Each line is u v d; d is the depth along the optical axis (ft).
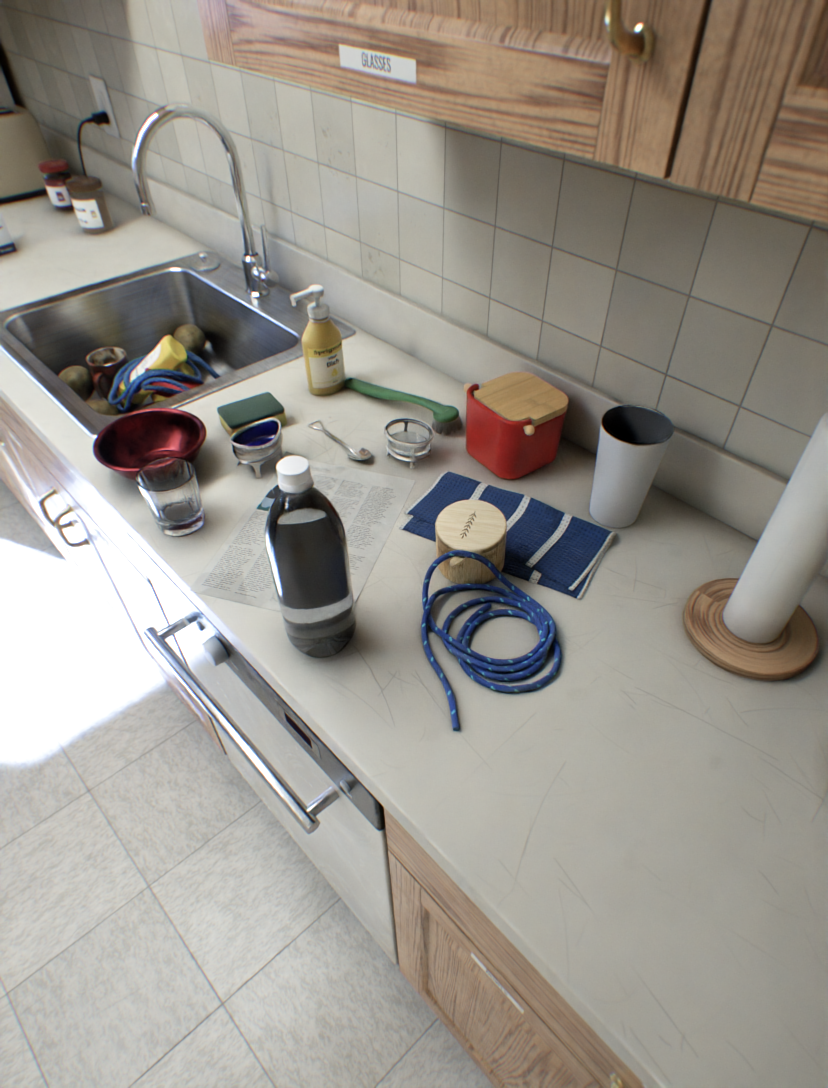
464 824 2.119
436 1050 4.155
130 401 4.425
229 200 4.904
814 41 1.227
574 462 3.428
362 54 1.985
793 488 2.135
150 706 5.895
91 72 5.472
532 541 3.010
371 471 3.380
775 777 2.226
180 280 5.157
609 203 2.774
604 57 1.499
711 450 2.956
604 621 2.696
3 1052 4.153
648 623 2.688
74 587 6.885
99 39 5.120
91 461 3.441
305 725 2.650
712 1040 1.722
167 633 3.518
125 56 4.967
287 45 2.200
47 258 5.258
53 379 3.985
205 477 3.349
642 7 1.392
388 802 2.210
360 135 3.618
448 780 2.223
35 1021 4.266
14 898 4.784
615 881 1.997
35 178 6.158
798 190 1.350
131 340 5.176
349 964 4.488
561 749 2.301
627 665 2.546
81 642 6.390
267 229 4.728
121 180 5.976
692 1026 1.743
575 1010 1.862
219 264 5.136
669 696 2.448
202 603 2.792
